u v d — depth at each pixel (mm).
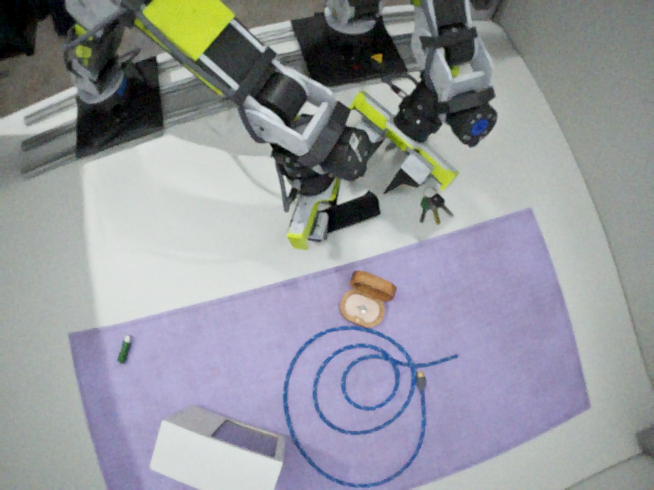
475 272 639
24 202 657
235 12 1647
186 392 583
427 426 577
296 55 716
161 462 405
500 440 568
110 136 656
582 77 604
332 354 598
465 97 423
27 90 1546
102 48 428
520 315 621
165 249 640
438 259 644
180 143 688
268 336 609
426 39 409
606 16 506
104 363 589
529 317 620
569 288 636
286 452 564
